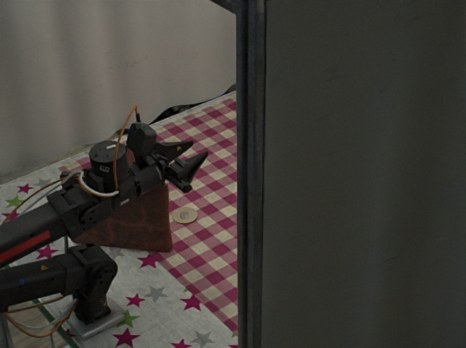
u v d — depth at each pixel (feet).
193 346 5.290
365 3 2.749
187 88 7.397
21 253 4.776
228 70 7.598
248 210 3.048
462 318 4.416
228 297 5.617
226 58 7.496
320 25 2.697
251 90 2.750
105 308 5.403
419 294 3.911
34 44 6.267
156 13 6.846
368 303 3.716
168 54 7.150
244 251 3.199
